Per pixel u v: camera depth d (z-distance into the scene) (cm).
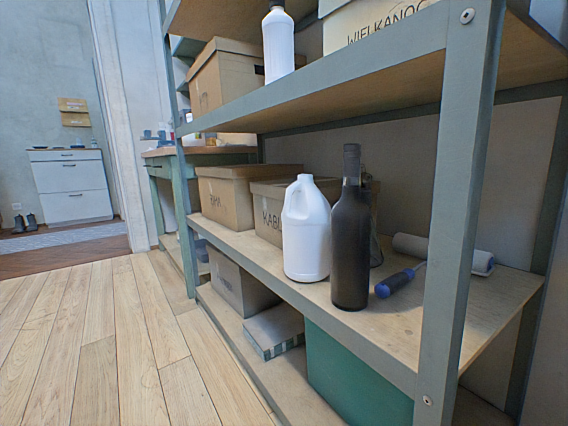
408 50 29.1
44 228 334.0
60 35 327.1
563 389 61.9
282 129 134.3
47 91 328.5
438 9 26.0
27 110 321.2
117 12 199.2
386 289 52.2
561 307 59.9
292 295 58.5
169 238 222.3
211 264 139.2
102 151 370.3
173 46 224.2
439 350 31.3
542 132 58.0
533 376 66.3
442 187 28.1
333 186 72.9
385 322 45.4
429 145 78.6
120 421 82.6
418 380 34.4
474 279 59.3
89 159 361.5
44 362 108.2
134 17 205.7
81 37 338.5
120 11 200.2
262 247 85.1
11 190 324.4
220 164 151.8
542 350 64.0
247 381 95.6
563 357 61.0
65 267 206.0
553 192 56.5
